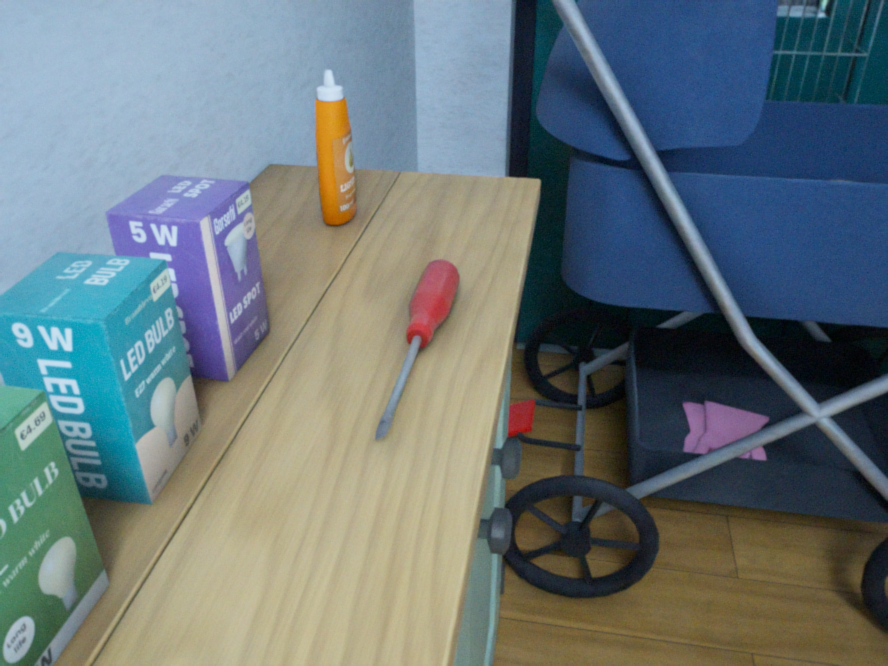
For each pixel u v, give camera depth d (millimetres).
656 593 1321
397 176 830
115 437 390
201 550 386
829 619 1274
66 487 329
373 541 391
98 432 391
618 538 1426
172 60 652
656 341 1550
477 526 420
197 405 487
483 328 564
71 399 382
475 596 696
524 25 1595
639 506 1187
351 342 549
